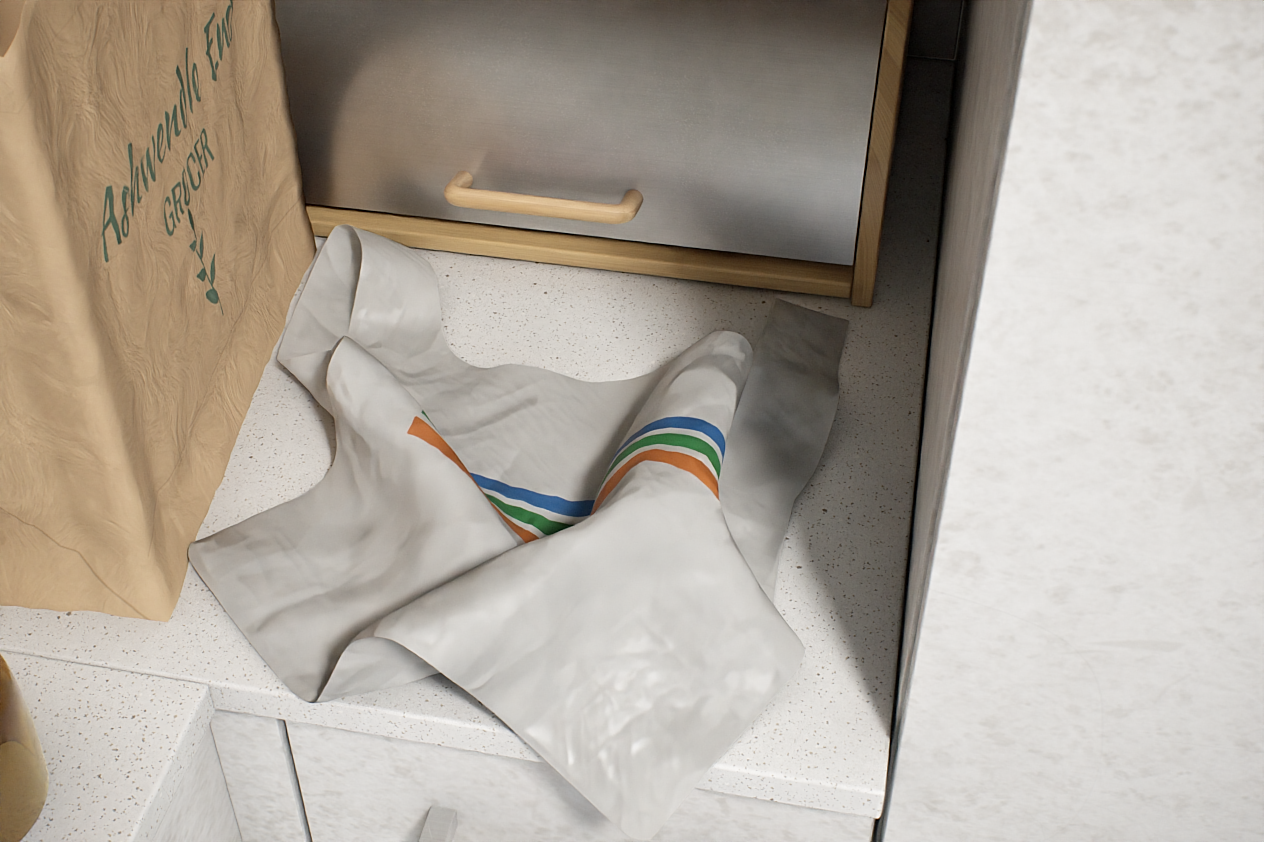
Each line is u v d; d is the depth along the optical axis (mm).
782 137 894
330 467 824
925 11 1101
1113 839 695
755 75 896
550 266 950
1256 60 454
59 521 723
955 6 1094
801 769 683
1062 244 506
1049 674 635
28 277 623
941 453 600
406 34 928
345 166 946
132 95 685
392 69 927
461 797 775
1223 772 652
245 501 806
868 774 681
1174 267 503
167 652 734
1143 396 538
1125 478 563
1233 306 508
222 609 753
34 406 676
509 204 900
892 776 708
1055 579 601
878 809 682
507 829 785
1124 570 591
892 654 730
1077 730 654
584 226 935
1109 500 571
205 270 792
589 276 943
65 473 699
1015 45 486
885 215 987
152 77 707
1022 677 640
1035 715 653
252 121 851
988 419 558
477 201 903
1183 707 632
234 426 838
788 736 696
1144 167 483
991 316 529
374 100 931
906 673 681
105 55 657
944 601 621
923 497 718
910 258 954
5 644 738
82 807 672
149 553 723
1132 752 656
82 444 682
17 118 573
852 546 780
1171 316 515
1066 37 461
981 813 702
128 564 728
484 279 941
